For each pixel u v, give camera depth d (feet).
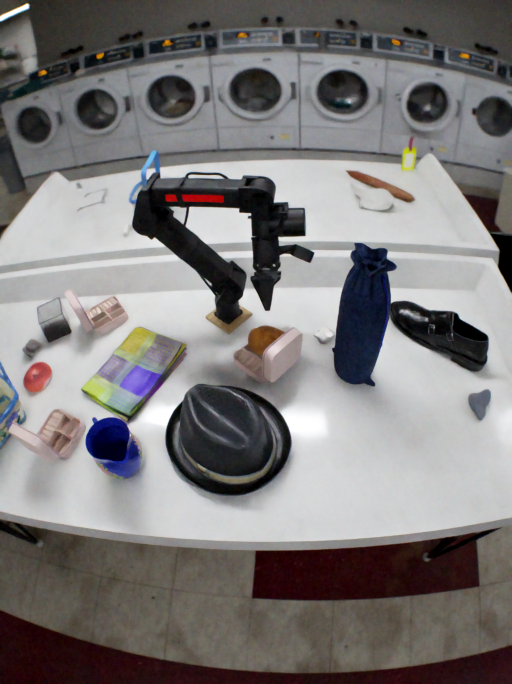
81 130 10.054
